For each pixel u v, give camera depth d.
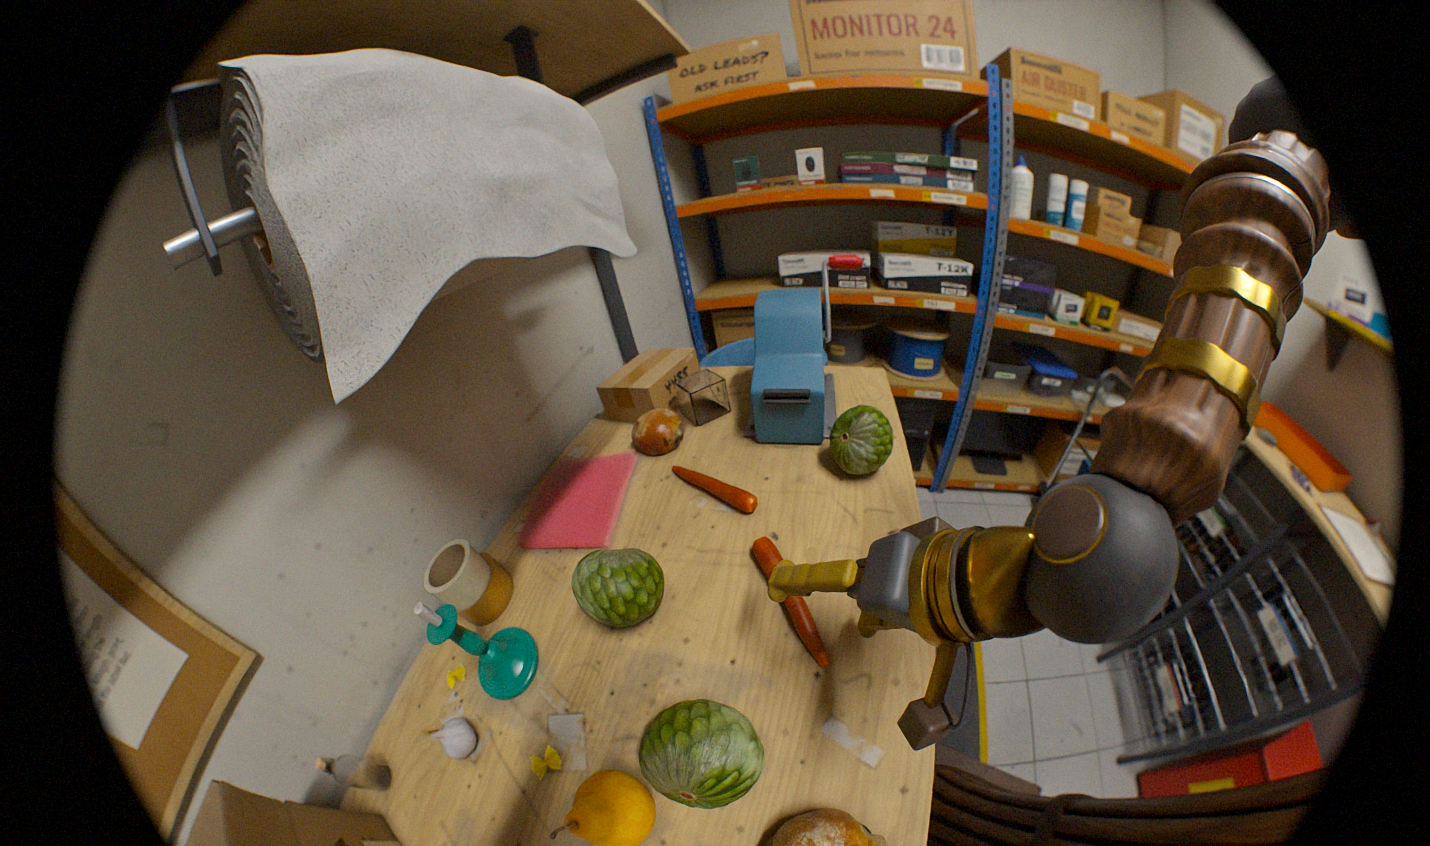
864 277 0.974
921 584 0.141
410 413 0.337
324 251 0.066
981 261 1.060
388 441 0.306
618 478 0.521
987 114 0.470
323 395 0.208
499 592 0.369
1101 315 0.684
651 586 0.317
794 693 0.266
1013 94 0.361
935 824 0.358
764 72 0.569
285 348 0.151
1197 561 0.349
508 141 0.150
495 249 0.162
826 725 0.236
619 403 0.667
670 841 0.167
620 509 0.498
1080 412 0.927
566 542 0.460
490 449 0.492
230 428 0.101
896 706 0.234
